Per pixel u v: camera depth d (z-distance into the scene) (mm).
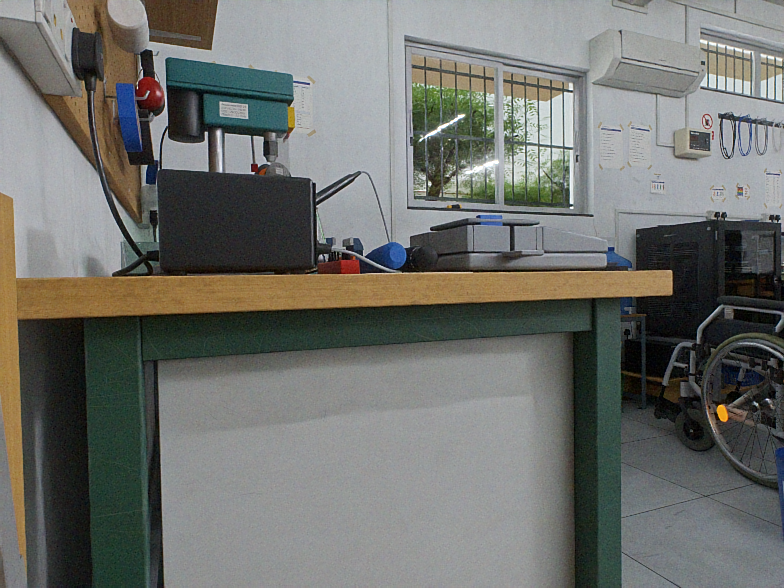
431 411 570
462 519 588
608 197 3571
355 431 536
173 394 468
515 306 566
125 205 1270
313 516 520
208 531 482
